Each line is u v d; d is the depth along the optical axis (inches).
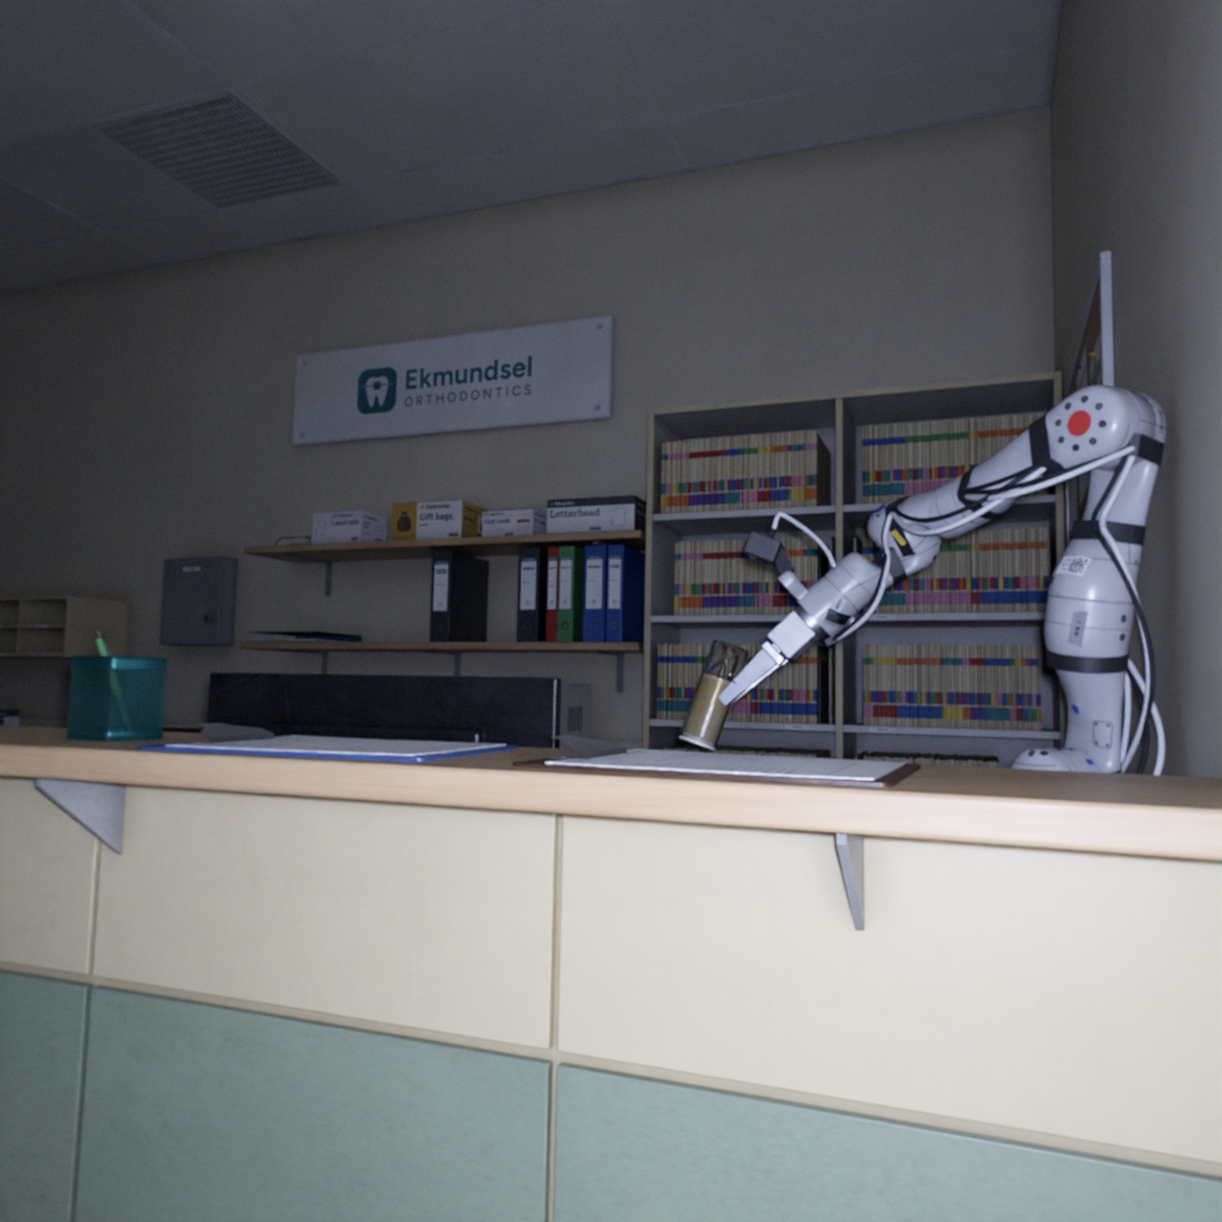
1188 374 40.26
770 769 31.34
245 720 54.82
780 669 113.16
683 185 136.34
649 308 136.55
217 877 41.56
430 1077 37.14
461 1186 36.29
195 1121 40.84
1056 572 44.59
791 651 52.09
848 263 126.98
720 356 132.16
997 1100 30.15
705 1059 33.46
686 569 118.44
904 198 125.11
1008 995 30.29
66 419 175.61
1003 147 121.28
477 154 133.24
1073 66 89.34
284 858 40.42
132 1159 41.83
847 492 115.62
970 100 119.28
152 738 44.28
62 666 170.67
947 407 115.58
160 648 163.08
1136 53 53.10
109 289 174.58
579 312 140.45
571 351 139.46
